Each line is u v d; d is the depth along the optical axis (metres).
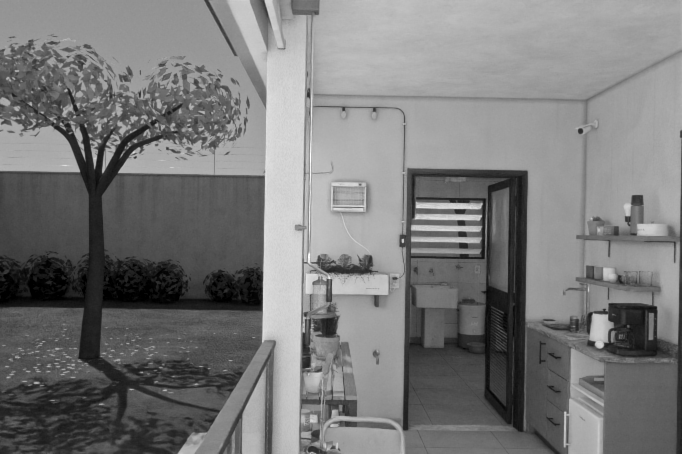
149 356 7.900
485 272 8.969
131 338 9.177
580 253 5.016
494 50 3.715
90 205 7.794
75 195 14.494
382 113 4.993
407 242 4.983
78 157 7.672
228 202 14.548
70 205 14.492
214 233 14.542
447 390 6.280
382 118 4.993
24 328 9.918
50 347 8.382
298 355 2.853
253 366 2.289
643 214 3.912
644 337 3.645
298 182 2.854
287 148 2.853
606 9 3.014
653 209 3.948
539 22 3.214
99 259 7.721
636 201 3.906
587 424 3.788
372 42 3.599
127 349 8.334
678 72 3.689
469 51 3.743
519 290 5.031
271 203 2.852
